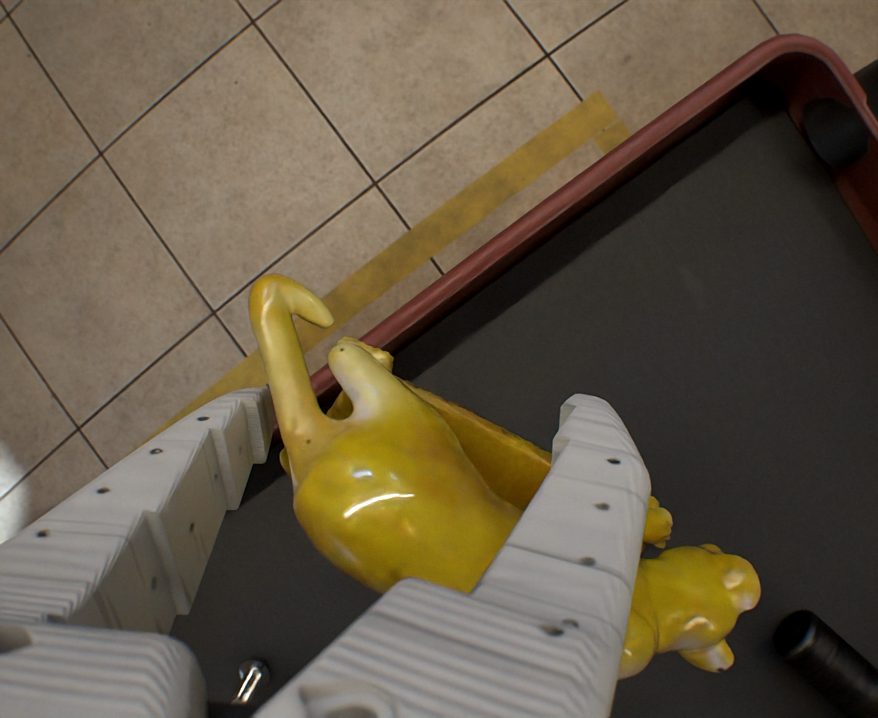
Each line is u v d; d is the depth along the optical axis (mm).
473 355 225
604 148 985
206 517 96
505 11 966
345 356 108
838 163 197
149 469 89
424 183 1004
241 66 991
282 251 1025
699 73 965
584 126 983
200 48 989
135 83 1000
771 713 238
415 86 986
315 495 96
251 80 993
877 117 179
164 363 1056
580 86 976
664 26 958
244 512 235
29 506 1100
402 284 1025
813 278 217
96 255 1038
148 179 1019
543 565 72
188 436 96
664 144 216
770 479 226
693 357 222
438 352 225
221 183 1015
